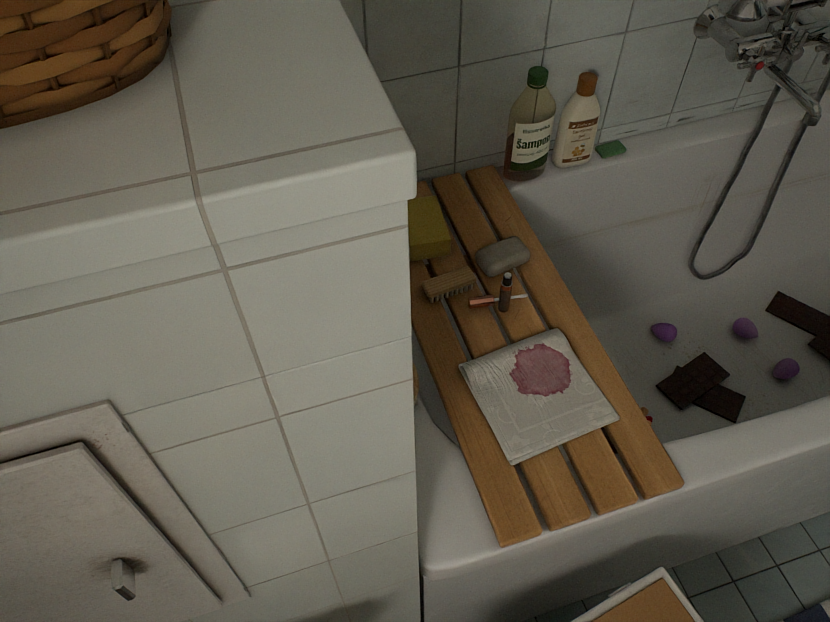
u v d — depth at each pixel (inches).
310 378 17.00
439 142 48.35
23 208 11.53
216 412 16.85
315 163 12.13
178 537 21.08
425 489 36.02
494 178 49.89
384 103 13.18
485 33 42.77
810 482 45.43
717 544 51.79
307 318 15.16
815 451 37.80
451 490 35.96
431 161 49.48
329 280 14.42
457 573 34.44
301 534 24.32
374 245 14.03
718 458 36.84
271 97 13.36
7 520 16.67
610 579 49.44
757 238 64.86
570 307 42.44
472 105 46.75
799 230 65.90
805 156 58.44
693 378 60.25
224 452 18.41
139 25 13.00
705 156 54.48
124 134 12.71
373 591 32.18
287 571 26.67
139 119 12.99
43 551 18.38
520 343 40.32
